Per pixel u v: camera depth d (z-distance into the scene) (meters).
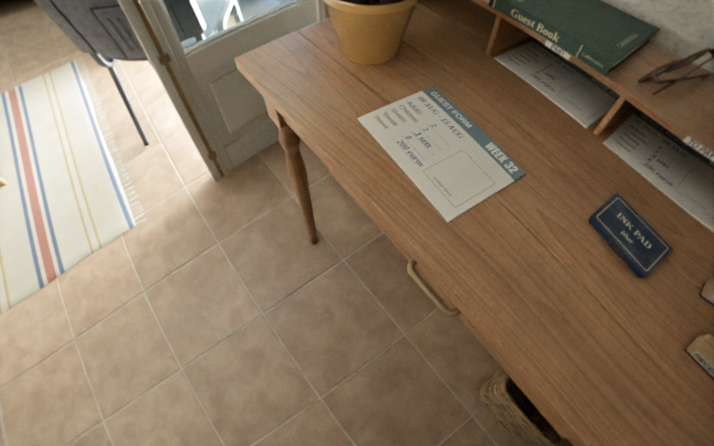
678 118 0.395
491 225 0.431
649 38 0.471
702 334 0.356
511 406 0.790
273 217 1.325
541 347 0.361
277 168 1.430
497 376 0.945
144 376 1.061
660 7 0.457
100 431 0.976
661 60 0.453
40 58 1.958
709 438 0.308
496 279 0.399
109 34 0.957
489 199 0.449
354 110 0.526
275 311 1.162
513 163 0.473
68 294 1.194
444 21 0.646
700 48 0.447
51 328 1.132
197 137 1.170
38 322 1.143
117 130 1.585
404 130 0.502
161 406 1.018
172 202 1.371
